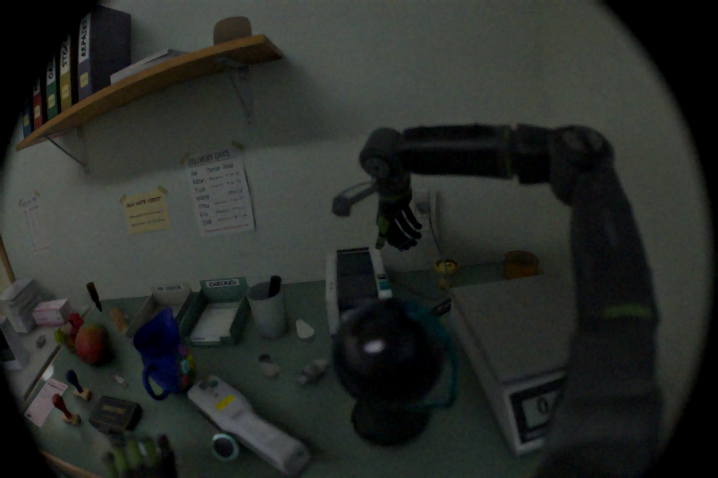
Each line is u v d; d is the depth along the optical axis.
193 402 0.446
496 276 0.787
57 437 0.363
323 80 0.641
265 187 0.744
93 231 0.750
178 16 0.522
